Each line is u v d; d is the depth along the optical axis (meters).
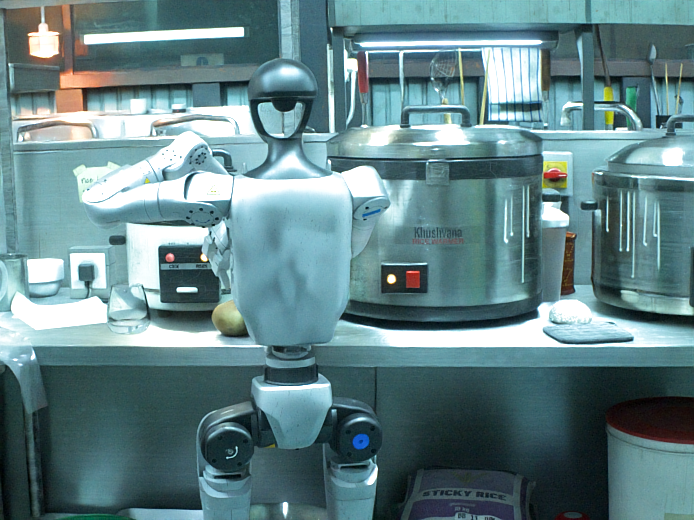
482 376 2.839
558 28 2.890
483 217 2.210
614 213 2.275
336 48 2.810
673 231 2.168
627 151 2.303
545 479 2.861
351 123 5.641
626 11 2.645
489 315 2.249
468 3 2.711
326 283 1.967
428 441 2.895
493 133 2.215
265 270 1.950
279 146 1.952
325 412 2.022
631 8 2.641
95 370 3.014
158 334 2.326
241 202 1.931
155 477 3.043
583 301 2.520
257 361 2.190
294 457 2.965
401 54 3.204
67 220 2.949
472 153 2.181
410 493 2.527
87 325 2.448
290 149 1.951
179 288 2.370
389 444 2.915
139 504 3.066
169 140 2.859
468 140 2.181
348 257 1.973
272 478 2.987
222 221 2.156
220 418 2.044
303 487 2.977
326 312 1.980
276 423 2.013
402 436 2.905
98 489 3.078
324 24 3.205
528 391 2.826
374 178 1.997
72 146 2.905
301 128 2.008
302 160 1.949
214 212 1.957
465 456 2.886
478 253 2.222
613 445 2.354
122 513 2.974
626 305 2.279
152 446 3.027
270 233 1.935
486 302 2.244
